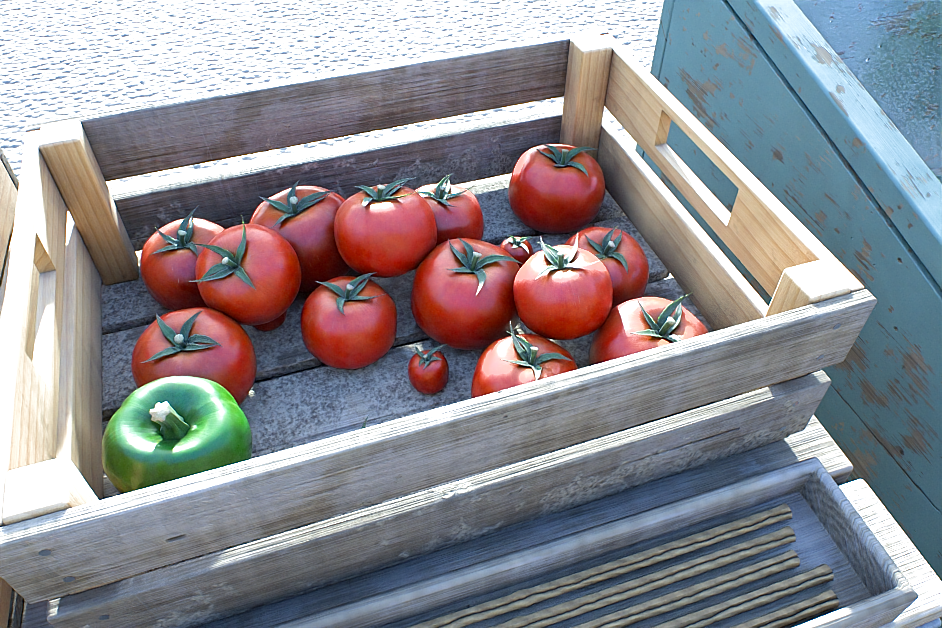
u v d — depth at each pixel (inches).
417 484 13.13
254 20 101.20
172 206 20.72
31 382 13.38
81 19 101.62
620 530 14.94
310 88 19.65
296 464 11.56
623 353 16.53
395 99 20.73
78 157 17.85
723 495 15.45
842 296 14.13
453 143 22.42
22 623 14.74
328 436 17.33
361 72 19.86
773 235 16.09
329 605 15.07
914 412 21.47
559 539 14.76
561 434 13.58
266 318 18.00
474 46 96.16
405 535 14.29
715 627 14.48
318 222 19.25
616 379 12.89
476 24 100.48
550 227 21.49
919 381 21.04
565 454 14.59
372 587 15.34
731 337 13.40
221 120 19.44
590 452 14.62
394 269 18.44
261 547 13.22
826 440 17.86
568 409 13.05
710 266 18.76
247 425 14.84
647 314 17.01
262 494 11.79
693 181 18.89
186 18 101.67
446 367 17.88
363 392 18.22
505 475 14.26
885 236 21.07
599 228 19.62
